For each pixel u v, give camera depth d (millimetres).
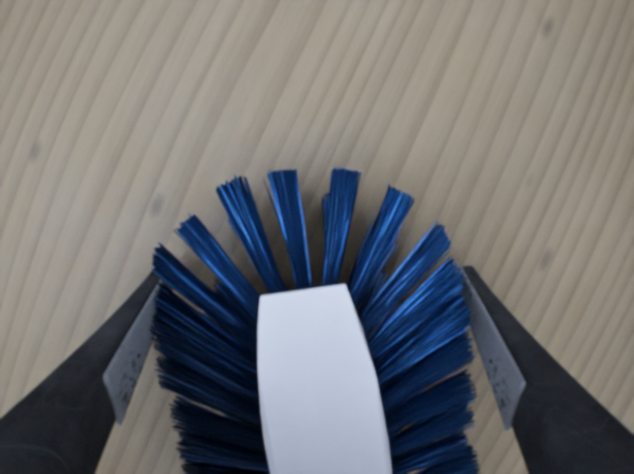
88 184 150
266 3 146
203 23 146
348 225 119
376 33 147
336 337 116
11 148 148
